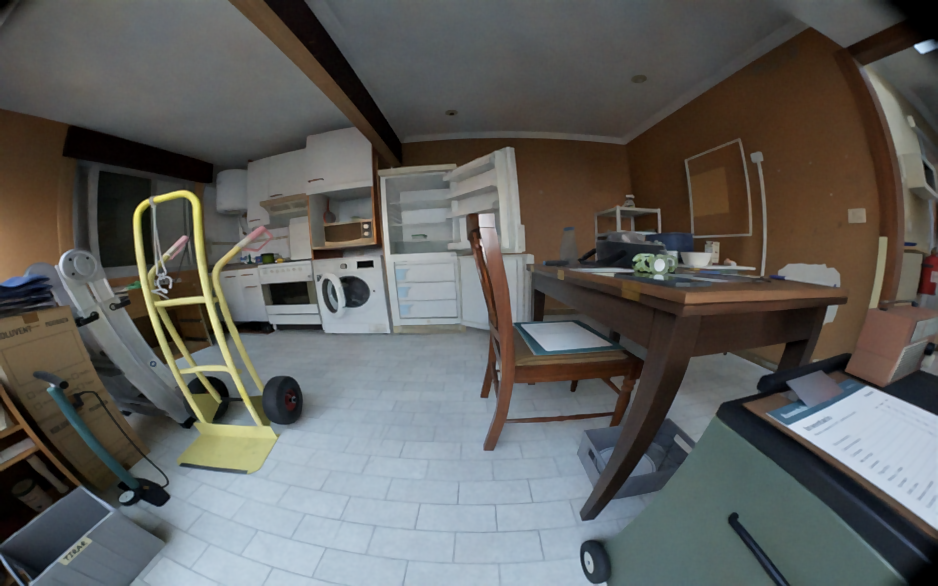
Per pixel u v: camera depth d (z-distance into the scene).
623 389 0.681
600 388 1.136
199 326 1.847
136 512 0.294
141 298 1.256
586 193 2.356
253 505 0.466
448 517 0.497
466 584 0.286
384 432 0.899
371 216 2.557
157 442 0.630
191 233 1.903
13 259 0.495
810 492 0.063
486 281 0.710
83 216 0.987
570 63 1.028
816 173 0.557
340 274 2.117
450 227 2.428
